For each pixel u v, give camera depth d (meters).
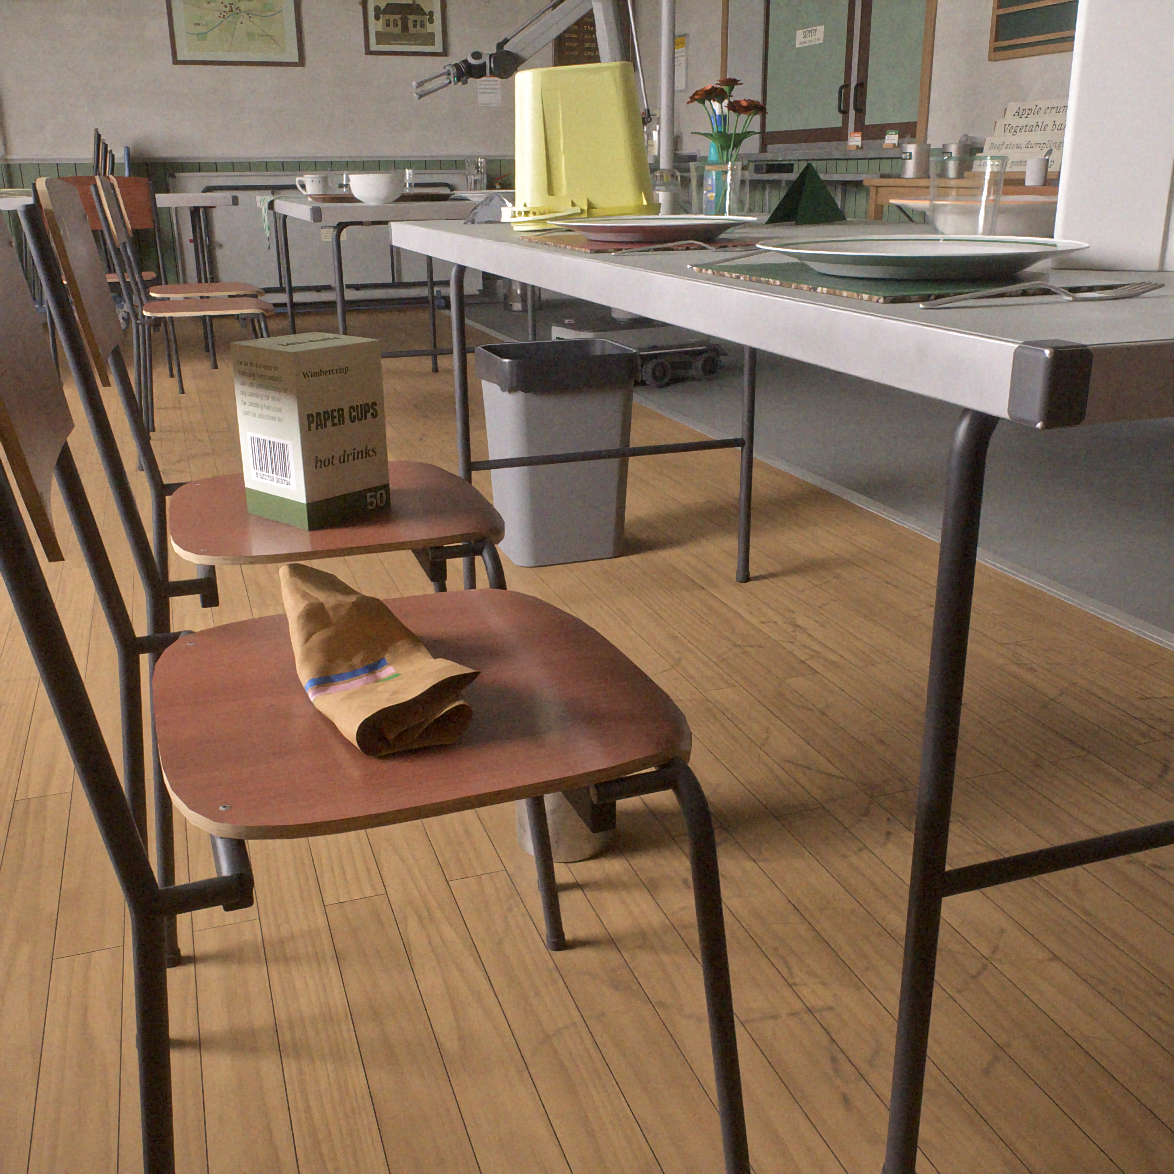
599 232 1.417
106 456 1.153
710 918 0.833
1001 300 0.818
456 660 0.987
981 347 0.654
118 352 1.517
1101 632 2.236
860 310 0.772
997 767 1.740
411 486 1.531
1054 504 3.080
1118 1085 1.137
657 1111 1.112
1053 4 4.421
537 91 1.729
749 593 2.462
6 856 1.541
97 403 1.138
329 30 7.168
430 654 0.953
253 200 7.119
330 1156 1.065
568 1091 1.137
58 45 6.736
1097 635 2.222
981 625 2.277
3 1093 1.143
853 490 3.235
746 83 7.017
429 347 5.949
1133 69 0.982
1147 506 3.053
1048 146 4.360
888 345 0.738
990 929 1.371
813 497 3.171
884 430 3.965
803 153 6.156
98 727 0.649
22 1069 1.173
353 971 1.312
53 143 6.874
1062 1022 1.221
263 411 1.344
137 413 1.547
